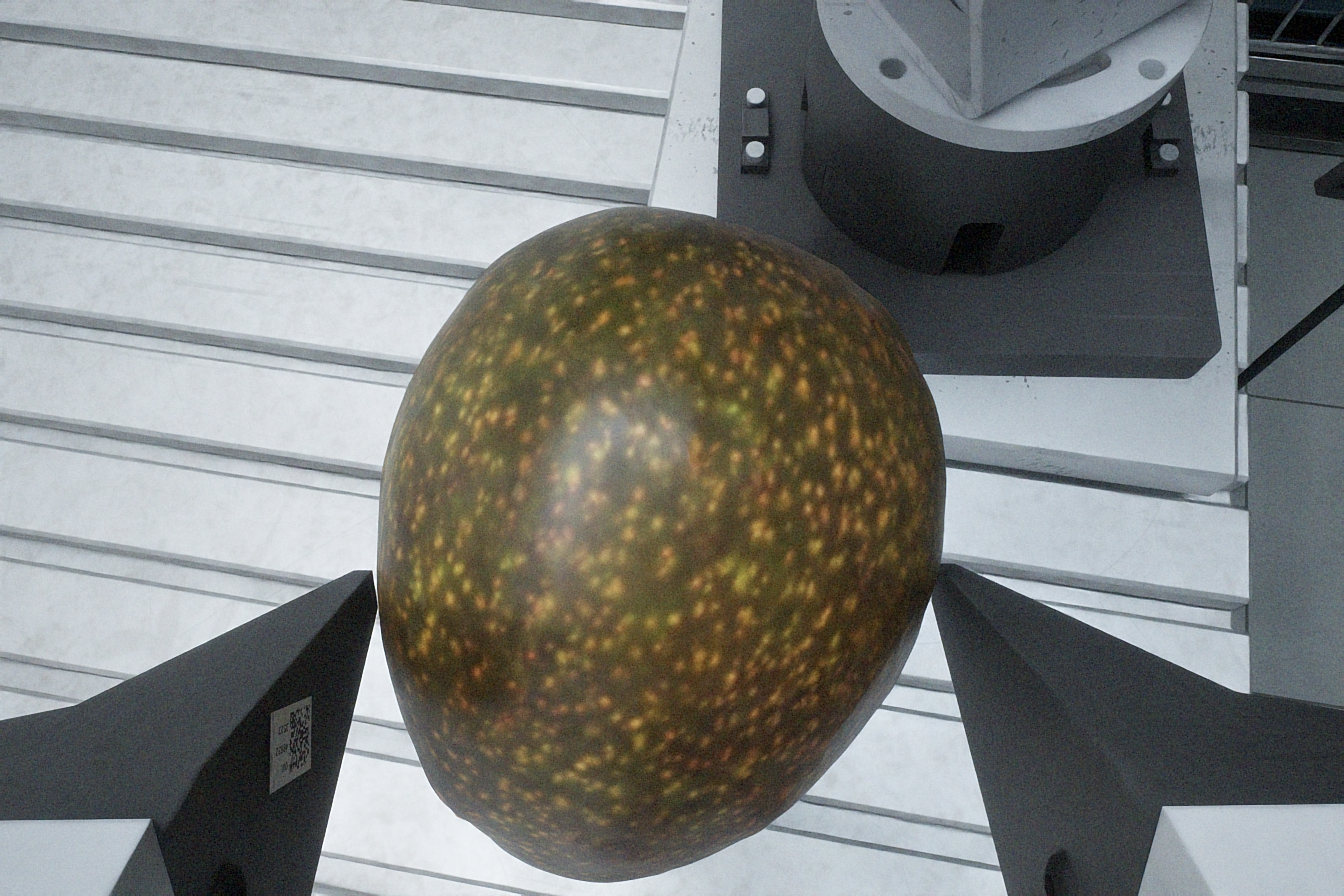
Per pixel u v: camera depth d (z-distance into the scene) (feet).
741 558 0.351
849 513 0.368
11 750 0.292
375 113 1.226
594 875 0.444
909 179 0.890
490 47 1.250
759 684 0.367
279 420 1.105
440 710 0.390
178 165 1.214
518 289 0.383
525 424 0.356
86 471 1.096
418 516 0.378
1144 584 1.015
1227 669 0.985
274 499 1.077
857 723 0.417
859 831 0.989
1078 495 1.044
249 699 0.324
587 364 0.356
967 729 0.414
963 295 1.001
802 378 0.369
